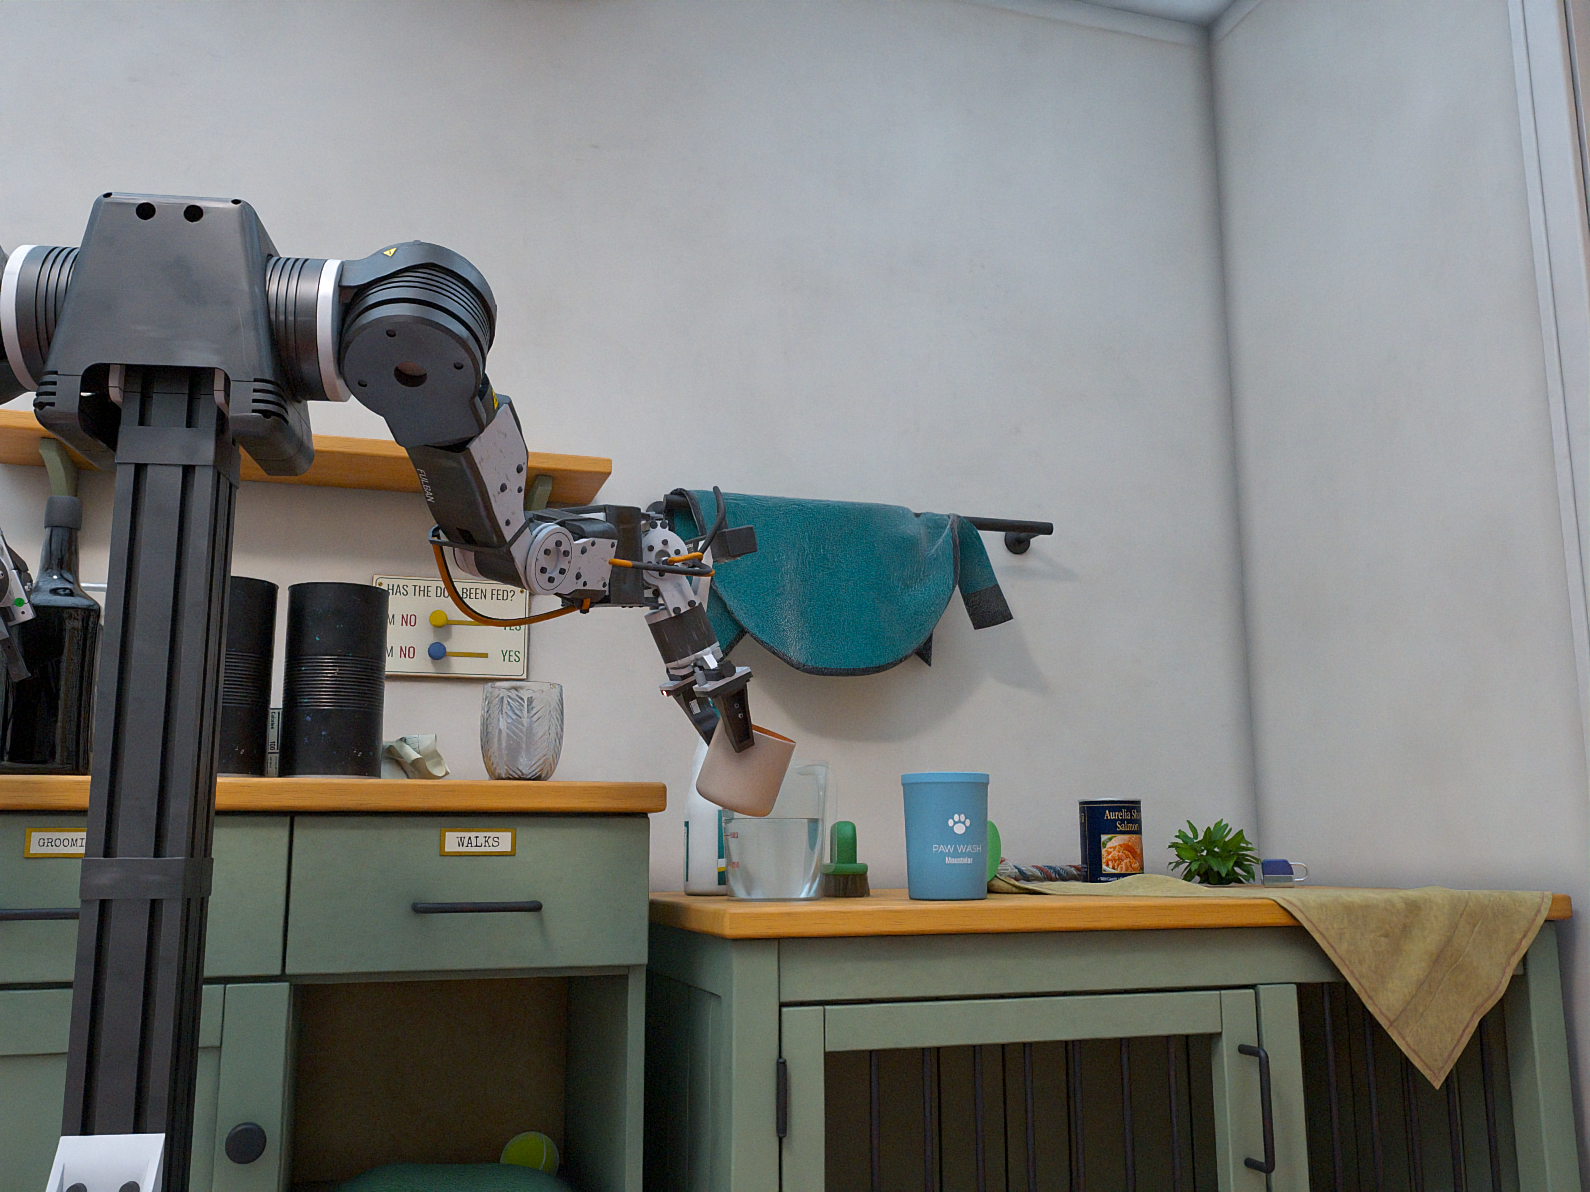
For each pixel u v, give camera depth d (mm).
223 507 956
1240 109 2292
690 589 1326
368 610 1431
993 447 2129
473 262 1931
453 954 1341
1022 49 2270
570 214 1986
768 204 2084
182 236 924
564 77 2019
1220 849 1967
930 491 2085
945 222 2171
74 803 1250
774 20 2140
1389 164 1948
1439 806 1799
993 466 2124
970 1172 1875
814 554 1894
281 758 1402
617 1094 1432
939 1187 1859
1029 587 2108
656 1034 1644
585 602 1204
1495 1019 1615
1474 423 1775
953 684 2043
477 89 1976
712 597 1888
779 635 1844
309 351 942
